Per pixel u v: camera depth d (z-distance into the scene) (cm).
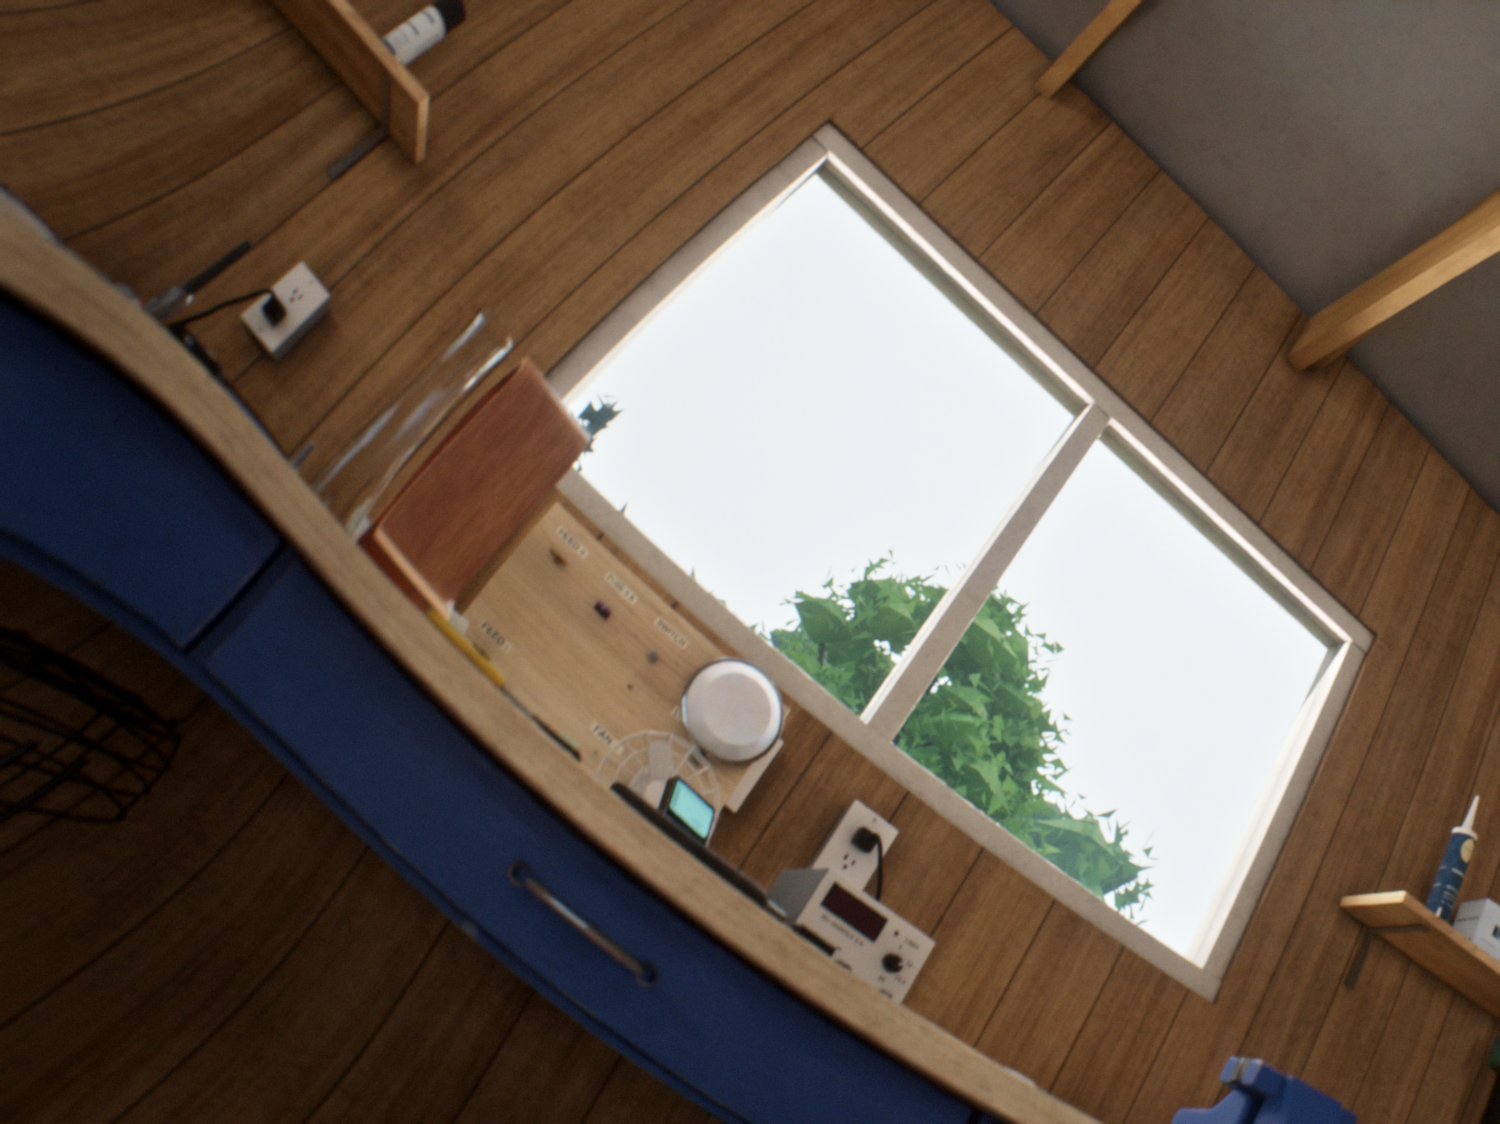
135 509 57.9
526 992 109.0
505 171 140.4
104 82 103.8
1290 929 184.3
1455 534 244.6
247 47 115.3
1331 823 197.5
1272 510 213.6
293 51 119.7
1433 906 192.3
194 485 60.9
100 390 58.4
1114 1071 155.7
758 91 172.9
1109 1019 158.6
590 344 144.6
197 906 87.2
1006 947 153.2
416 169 130.5
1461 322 234.9
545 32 149.7
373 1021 94.4
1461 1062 196.7
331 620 66.1
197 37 111.4
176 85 108.4
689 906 73.8
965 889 152.7
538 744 70.6
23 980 79.4
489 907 67.6
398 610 66.2
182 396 58.1
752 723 126.9
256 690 60.2
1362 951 191.1
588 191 148.8
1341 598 217.2
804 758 145.0
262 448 61.5
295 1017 89.3
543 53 148.8
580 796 71.4
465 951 105.7
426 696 73.8
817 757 146.2
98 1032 80.7
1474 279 229.0
